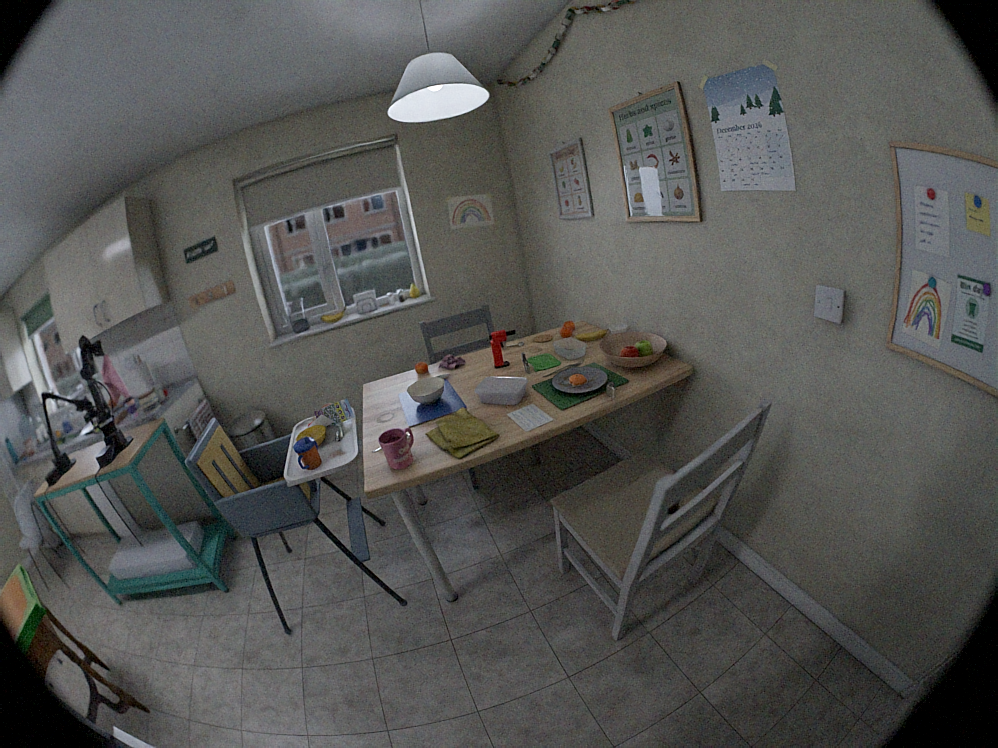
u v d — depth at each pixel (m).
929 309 0.303
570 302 1.952
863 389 0.526
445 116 1.143
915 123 0.185
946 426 0.260
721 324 0.995
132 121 0.721
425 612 1.131
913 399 0.370
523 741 0.575
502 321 2.453
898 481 0.396
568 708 0.671
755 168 0.685
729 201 0.817
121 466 0.818
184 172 1.415
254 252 1.896
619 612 0.809
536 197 1.942
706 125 0.775
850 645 0.371
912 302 0.349
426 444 1.035
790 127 0.526
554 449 2.044
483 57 1.513
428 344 1.957
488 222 2.218
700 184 0.896
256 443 1.766
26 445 0.753
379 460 0.987
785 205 0.643
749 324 0.883
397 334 2.227
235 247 1.705
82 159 0.629
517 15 1.088
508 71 1.685
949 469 0.230
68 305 1.009
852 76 0.282
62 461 0.719
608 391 1.101
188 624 0.873
